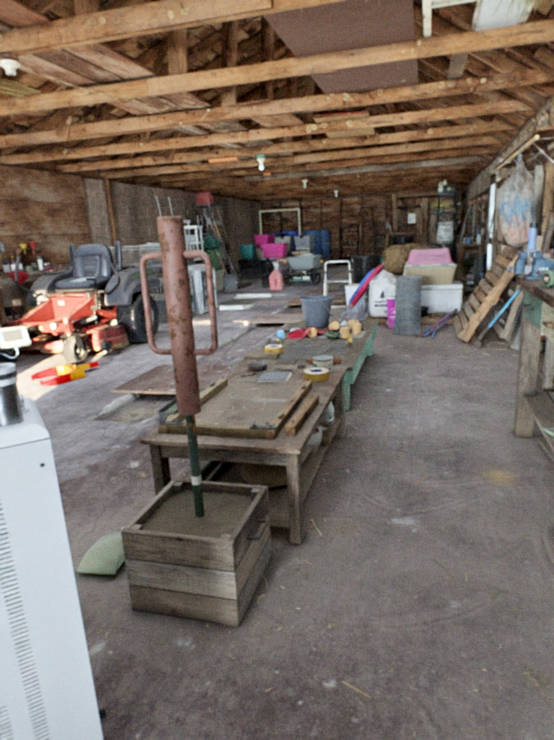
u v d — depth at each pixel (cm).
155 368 502.0
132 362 537.3
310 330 456.0
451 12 456.4
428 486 249.9
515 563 190.4
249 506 179.9
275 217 1891.6
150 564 169.3
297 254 1456.5
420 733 128.5
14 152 777.9
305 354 389.0
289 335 459.1
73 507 247.9
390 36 358.0
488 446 290.8
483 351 505.4
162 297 774.2
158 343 628.4
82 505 249.3
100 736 118.3
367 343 428.5
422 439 305.1
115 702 141.7
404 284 588.3
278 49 783.6
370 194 1779.6
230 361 547.6
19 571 102.1
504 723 129.9
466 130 694.1
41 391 448.2
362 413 353.4
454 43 363.0
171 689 144.9
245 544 170.7
